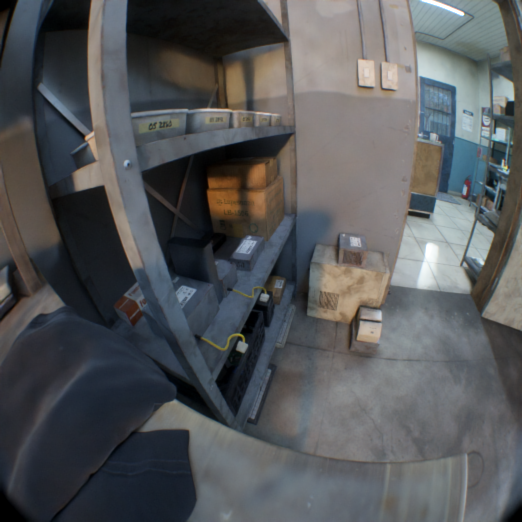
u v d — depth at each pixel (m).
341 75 0.727
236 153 1.092
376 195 0.937
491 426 0.350
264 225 0.837
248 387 0.759
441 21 1.155
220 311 0.560
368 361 0.904
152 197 0.656
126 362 0.097
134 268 0.233
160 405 0.078
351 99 0.768
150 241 0.228
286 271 1.356
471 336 0.819
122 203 0.183
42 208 0.290
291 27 0.671
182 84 0.667
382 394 0.742
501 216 0.755
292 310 1.229
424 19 1.338
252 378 0.793
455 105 2.347
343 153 0.905
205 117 0.361
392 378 0.794
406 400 0.681
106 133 0.148
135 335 0.485
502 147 1.659
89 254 0.443
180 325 0.293
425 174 1.984
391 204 0.926
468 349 0.761
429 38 1.798
